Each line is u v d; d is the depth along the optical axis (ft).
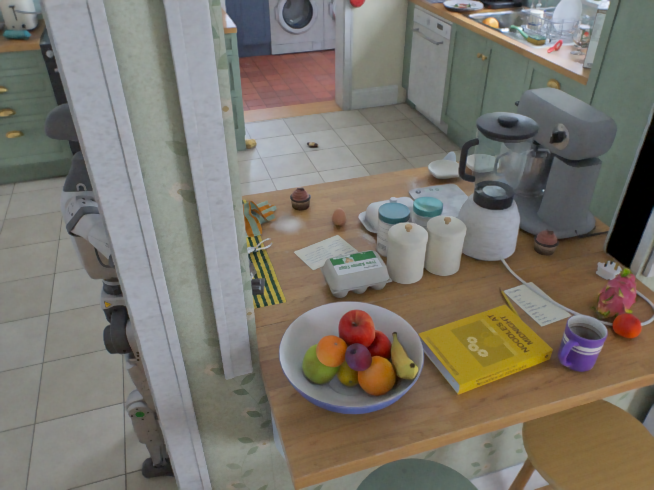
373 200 5.793
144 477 6.475
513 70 10.835
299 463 3.292
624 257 4.817
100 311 8.838
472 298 4.507
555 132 4.768
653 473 4.198
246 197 5.856
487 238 4.748
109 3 2.393
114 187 2.805
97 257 4.454
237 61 12.173
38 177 12.466
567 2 10.678
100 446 6.818
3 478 6.476
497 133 4.255
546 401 3.656
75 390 7.534
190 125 2.740
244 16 18.967
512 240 4.823
